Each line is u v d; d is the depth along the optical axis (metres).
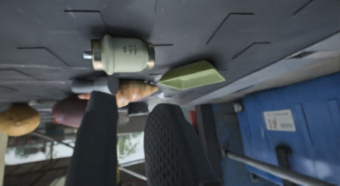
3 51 0.145
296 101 0.542
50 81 0.241
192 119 1.066
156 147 0.086
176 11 0.116
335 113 0.431
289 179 0.510
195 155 0.067
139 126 8.161
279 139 0.622
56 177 6.045
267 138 0.683
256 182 0.933
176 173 0.066
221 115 0.986
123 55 0.127
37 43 0.138
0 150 1.640
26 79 0.218
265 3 0.120
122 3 0.104
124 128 8.019
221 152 0.932
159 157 0.080
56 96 0.342
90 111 0.060
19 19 0.108
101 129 0.056
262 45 0.194
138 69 0.141
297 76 0.425
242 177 0.926
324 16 0.147
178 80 0.284
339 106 0.425
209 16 0.128
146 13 0.116
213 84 0.405
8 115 0.341
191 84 0.297
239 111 0.866
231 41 0.176
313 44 0.215
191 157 0.066
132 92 0.272
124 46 0.128
